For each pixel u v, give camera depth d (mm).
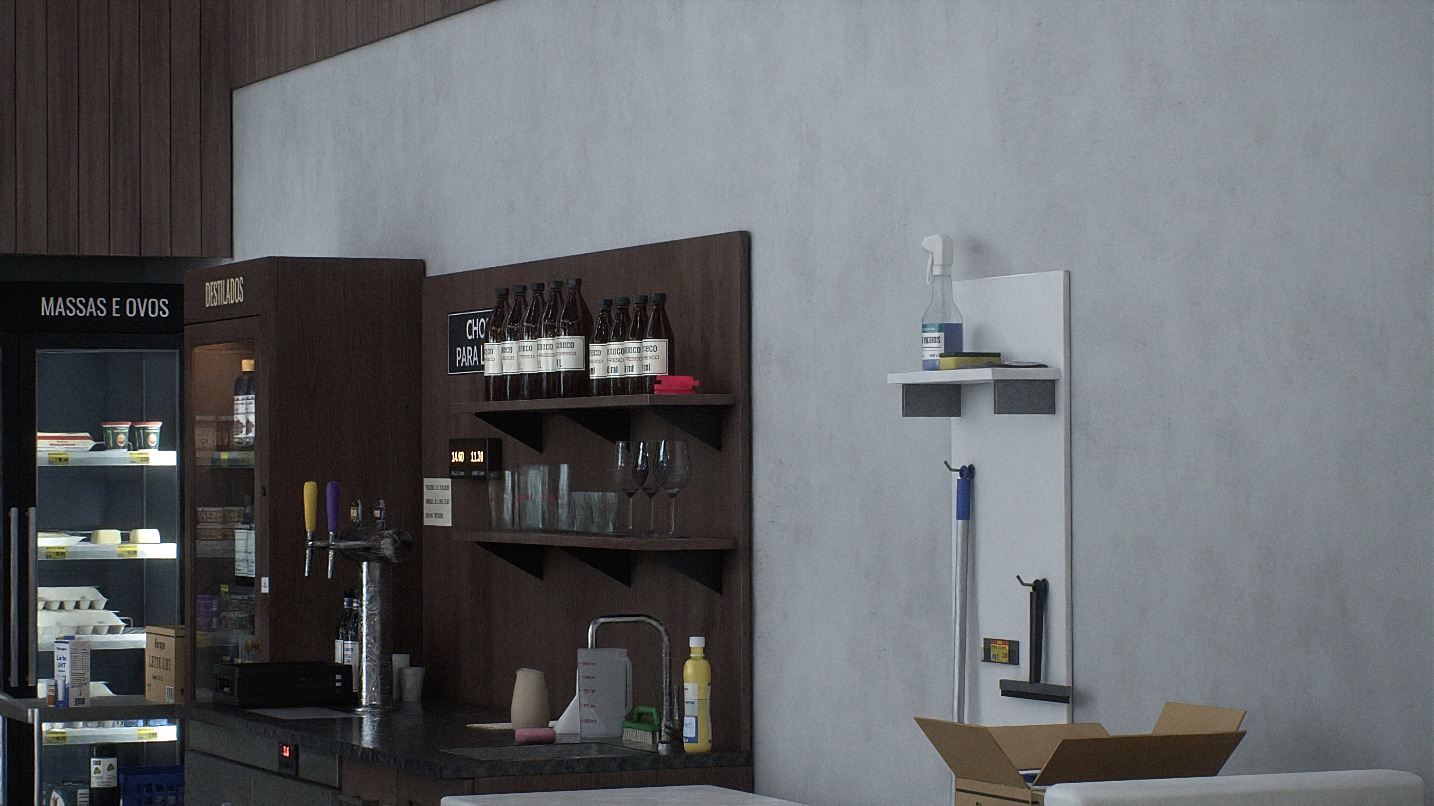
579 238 8316
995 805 5247
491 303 8767
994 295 6428
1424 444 5248
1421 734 5254
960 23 6583
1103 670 6100
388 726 8147
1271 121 5625
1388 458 5332
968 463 6518
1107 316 6090
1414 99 5274
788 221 7265
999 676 6408
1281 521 5596
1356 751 5407
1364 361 5389
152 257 11780
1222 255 5756
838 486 7049
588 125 8266
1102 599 6103
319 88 10142
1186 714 5438
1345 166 5437
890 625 6839
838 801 7045
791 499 7248
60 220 10712
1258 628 5656
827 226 7097
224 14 10928
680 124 7774
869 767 6920
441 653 9096
